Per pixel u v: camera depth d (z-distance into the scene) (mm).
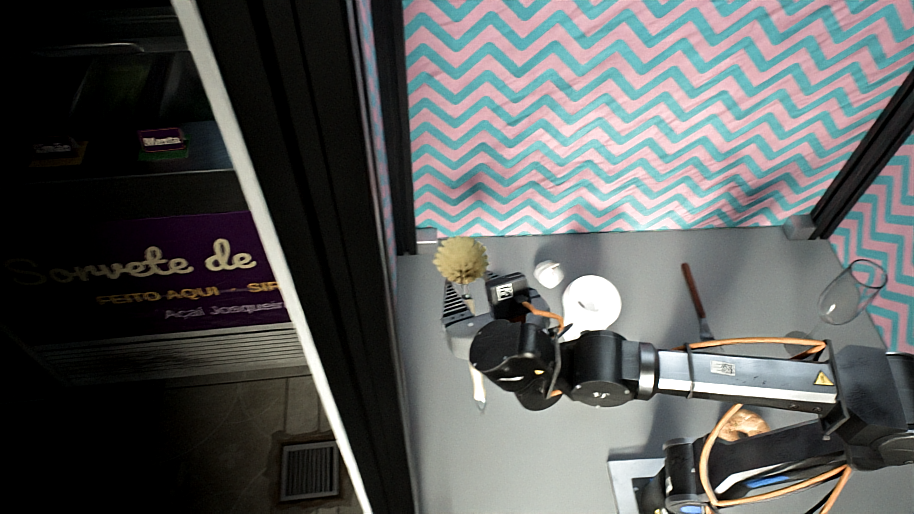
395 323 348
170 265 1360
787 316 1102
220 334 1701
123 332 1547
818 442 649
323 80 185
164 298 1454
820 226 1176
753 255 1185
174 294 1446
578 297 974
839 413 551
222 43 173
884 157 1036
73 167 1133
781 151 1064
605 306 960
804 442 661
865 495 914
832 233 1198
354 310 303
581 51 880
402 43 807
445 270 807
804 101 978
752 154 1066
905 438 536
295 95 199
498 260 1168
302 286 269
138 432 1736
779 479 690
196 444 1716
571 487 914
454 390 1005
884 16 864
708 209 1177
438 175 1060
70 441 1717
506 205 1133
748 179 1116
